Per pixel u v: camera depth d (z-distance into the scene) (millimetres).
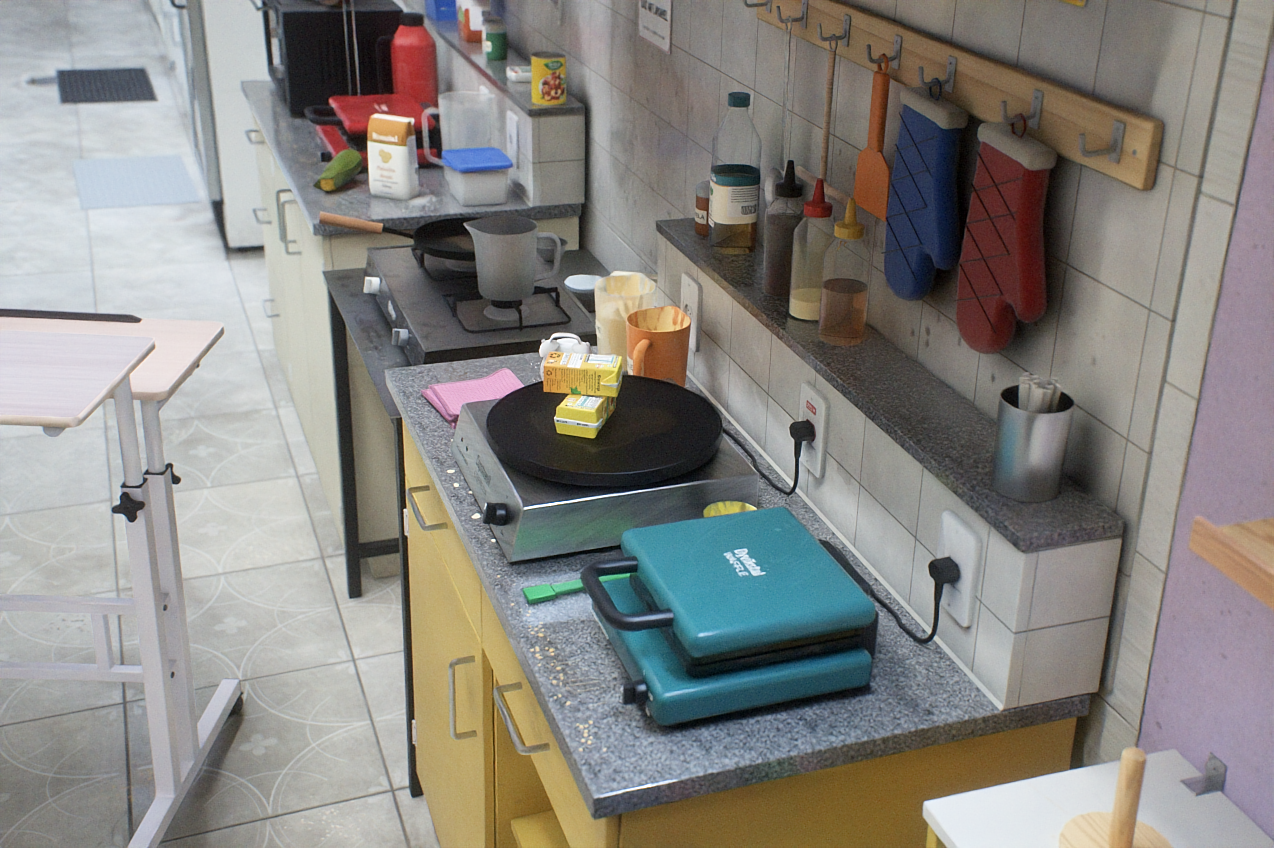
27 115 7508
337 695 3222
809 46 2280
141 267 5604
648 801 1575
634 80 3051
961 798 1566
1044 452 1659
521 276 2790
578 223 3471
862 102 2140
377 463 3533
